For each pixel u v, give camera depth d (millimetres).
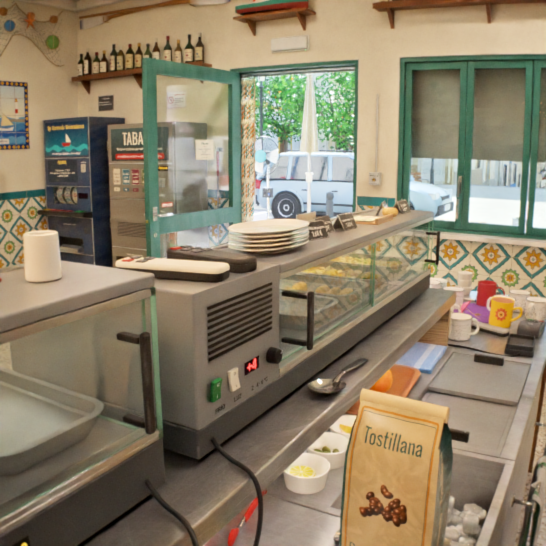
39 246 617
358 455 749
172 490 739
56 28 5140
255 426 923
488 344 1946
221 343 813
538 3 3399
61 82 5290
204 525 682
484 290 2397
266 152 6968
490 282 2453
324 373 1147
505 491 1045
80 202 5014
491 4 3539
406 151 4047
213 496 728
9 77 4781
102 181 5019
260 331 906
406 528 723
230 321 828
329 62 4175
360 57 4054
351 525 771
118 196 4793
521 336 1933
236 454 835
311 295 972
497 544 1093
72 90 5420
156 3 4841
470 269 3941
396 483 721
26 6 4810
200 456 795
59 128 4996
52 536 567
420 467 702
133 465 673
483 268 3895
